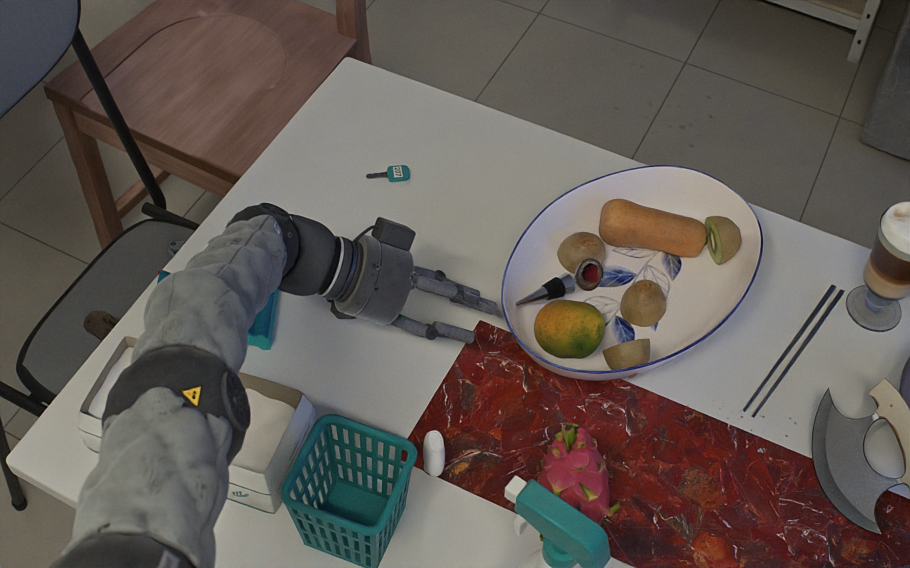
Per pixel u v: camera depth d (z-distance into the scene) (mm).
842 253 1390
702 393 1256
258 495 1124
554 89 2665
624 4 2879
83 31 2776
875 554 1132
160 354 759
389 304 1121
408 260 1133
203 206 2409
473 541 1138
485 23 2816
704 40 2796
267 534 1137
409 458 1067
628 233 1335
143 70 1984
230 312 839
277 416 1194
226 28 2060
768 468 1195
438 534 1142
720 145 2560
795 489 1179
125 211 2273
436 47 2753
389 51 2740
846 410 1244
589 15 2846
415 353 1282
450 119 1525
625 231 1334
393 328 1304
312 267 1101
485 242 1389
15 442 2033
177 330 793
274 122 1900
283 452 1129
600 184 1372
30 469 1175
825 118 2627
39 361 1612
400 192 1438
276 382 1165
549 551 928
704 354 1289
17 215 2384
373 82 1569
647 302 1286
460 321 1312
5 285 2263
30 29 1495
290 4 2103
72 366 1605
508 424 1225
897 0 2931
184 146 1865
